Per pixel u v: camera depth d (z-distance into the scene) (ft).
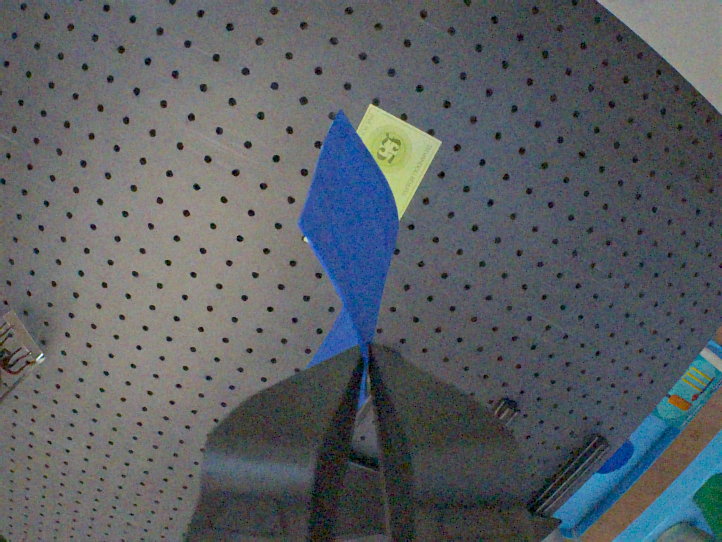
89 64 0.985
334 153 0.590
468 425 0.248
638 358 1.405
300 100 1.067
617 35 1.023
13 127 1.034
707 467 2.306
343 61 1.022
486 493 0.211
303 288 1.246
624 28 0.999
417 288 1.261
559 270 1.259
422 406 0.280
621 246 1.238
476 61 1.031
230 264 1.225
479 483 0.212
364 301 0.468
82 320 1.260
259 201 1.146
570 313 1.317
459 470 0.214
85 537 1.695
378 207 0.690
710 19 0.731
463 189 1.195
